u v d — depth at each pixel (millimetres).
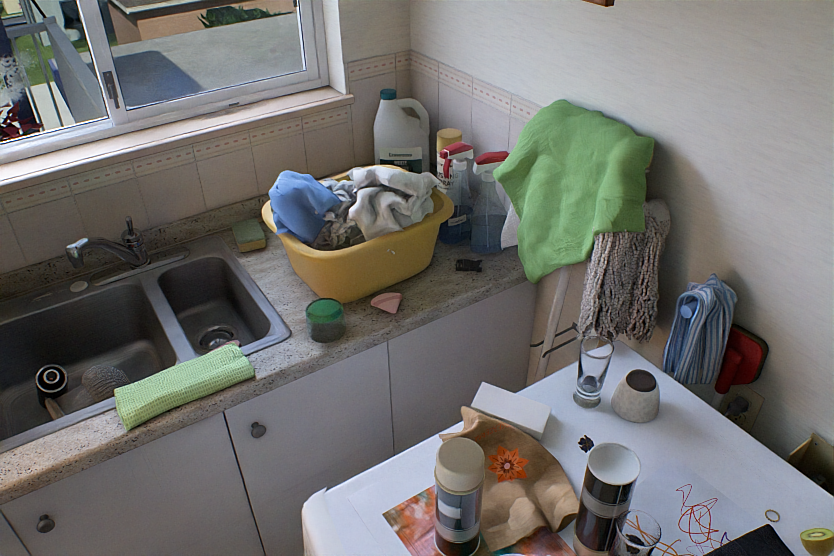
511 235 1520
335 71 1803
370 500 1003
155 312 1480
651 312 1276
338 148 1867
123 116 1605
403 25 1791
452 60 1690
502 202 1702
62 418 1218
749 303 1161
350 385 1494
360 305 1487
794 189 1016
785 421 1175
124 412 1197
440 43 1710
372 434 1629
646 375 1122
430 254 1565
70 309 1532
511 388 1879
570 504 953
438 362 1630
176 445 1298
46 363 1557
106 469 1231
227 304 1735
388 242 1397
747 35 995
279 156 1777
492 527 955
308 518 984
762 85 1003
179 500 1378
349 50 1741
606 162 1213
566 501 962
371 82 1818
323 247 1461
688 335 1151
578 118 1281
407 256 1500
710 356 1183
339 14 1674
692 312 1128
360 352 1458
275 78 1776
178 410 1234
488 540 939
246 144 1706
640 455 1059
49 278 1577
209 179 1697
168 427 1226
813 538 886
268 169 1778
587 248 1250
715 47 1050
